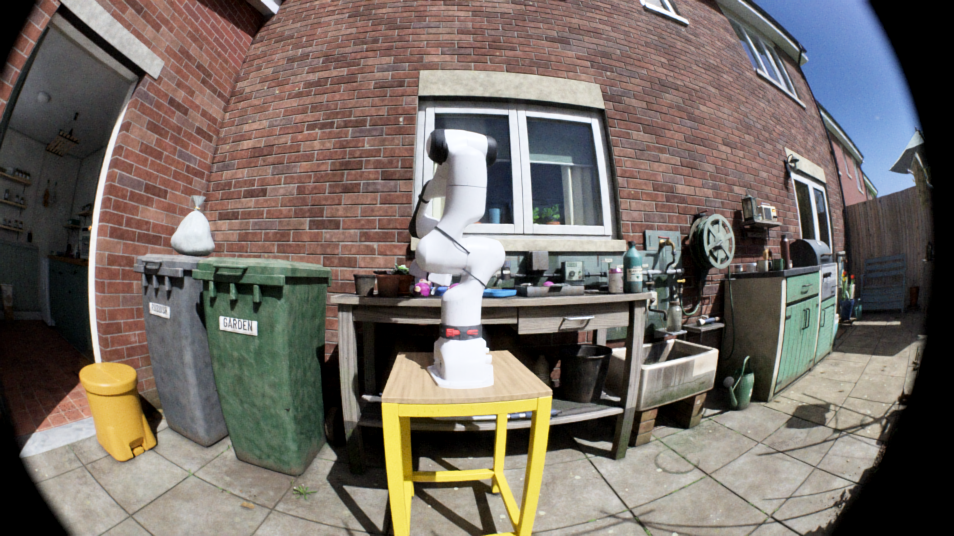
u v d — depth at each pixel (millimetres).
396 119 1777
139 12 622
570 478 989
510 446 1347
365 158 1752
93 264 780
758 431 786
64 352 851
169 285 930
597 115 1867
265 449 918
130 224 1015
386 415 588
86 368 526
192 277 927
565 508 790
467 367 693
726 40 2013
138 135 986
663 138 1797
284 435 930
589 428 1415
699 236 1578
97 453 358
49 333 879
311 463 1062
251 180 1732
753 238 1725
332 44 1856
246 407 930
